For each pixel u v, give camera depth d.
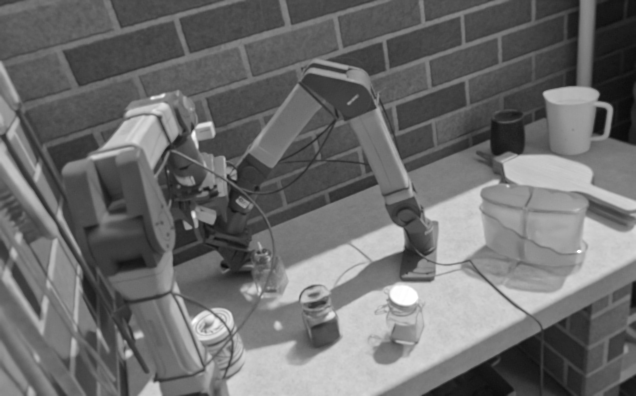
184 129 0.784
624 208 0.970
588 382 1.069
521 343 1.249
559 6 1.367
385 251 1.079
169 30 1.009
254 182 0.963
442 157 1.410
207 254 1.222
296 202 1.280
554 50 1.419
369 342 0.860
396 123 1.306
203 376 0.644
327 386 0.798
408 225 0.973
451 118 1.370
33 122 0.978
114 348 0.916
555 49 1.419
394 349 0.835
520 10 1.322
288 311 0.975
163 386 0.640
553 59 1.431
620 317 1.018
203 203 1.182
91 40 0.962
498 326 0.831
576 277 0.891
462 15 1.259
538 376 1.188
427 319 0.878
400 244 1.089
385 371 0.799
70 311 0.743
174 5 0.995
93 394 0.700
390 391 0.777
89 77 0.986
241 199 1.000
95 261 0.564
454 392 1.180
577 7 1.392
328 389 0.792
